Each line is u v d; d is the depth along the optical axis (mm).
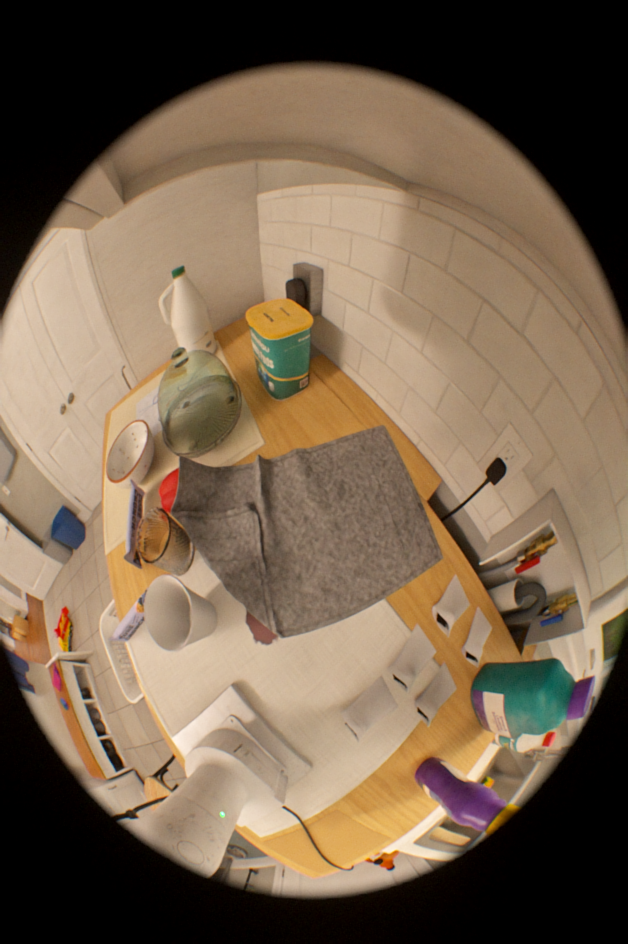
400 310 343
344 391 554
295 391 530
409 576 353
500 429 269
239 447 469
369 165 123
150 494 412
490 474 302
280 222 436
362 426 503
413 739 218
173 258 417
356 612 329
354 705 256
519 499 270
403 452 475
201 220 383
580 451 121
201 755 145
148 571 339
